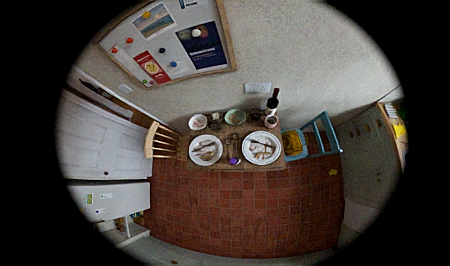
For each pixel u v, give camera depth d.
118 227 0.735
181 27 0.221
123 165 1.040
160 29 0.210
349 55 0.254
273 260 0.672
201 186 1.336
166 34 0.235
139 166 1.306
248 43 0.310
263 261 0.682
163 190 1.373
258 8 0.170
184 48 0.310
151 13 0.142
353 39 0.176
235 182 1.299
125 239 0.625
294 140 0.809
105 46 0.185
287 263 0.541
